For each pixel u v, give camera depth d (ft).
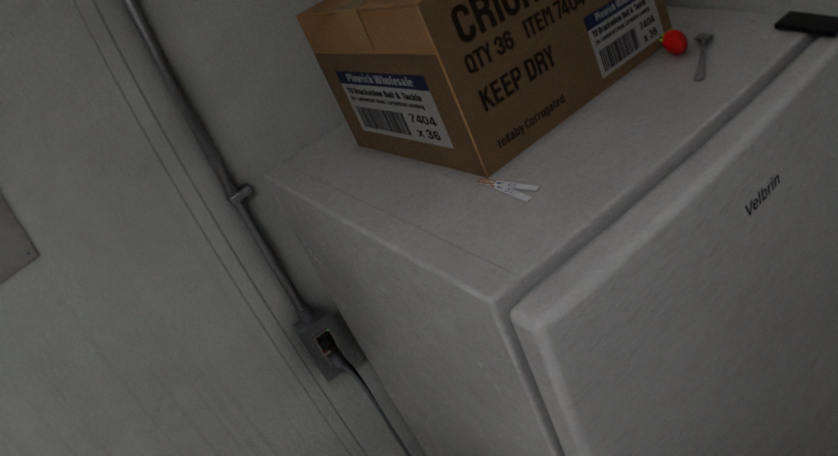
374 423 4.369
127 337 3.430
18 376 3.152
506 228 2.086
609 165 2.149
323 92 3.657
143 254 3.378
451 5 2.166
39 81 2.897
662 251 1.853
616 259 1.775
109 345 3.387
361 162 2.969
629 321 1.852
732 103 2.181
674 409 2.103
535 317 1.707
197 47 3.259
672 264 1.892
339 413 4.215
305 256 3.844
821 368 2.765
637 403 1.979
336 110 3.721
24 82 2.858
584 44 2.514
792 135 2.111
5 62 2.782
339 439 4.264
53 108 2.968
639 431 2.028
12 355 3.114
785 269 2.288
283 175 3.221
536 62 2.405
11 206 2.965
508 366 1.995
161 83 3.215
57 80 2.944
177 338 3.575
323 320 3.822
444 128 2.427
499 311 1.854
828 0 2.475
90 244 3.222
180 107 3.237
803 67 2.170
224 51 3.334
